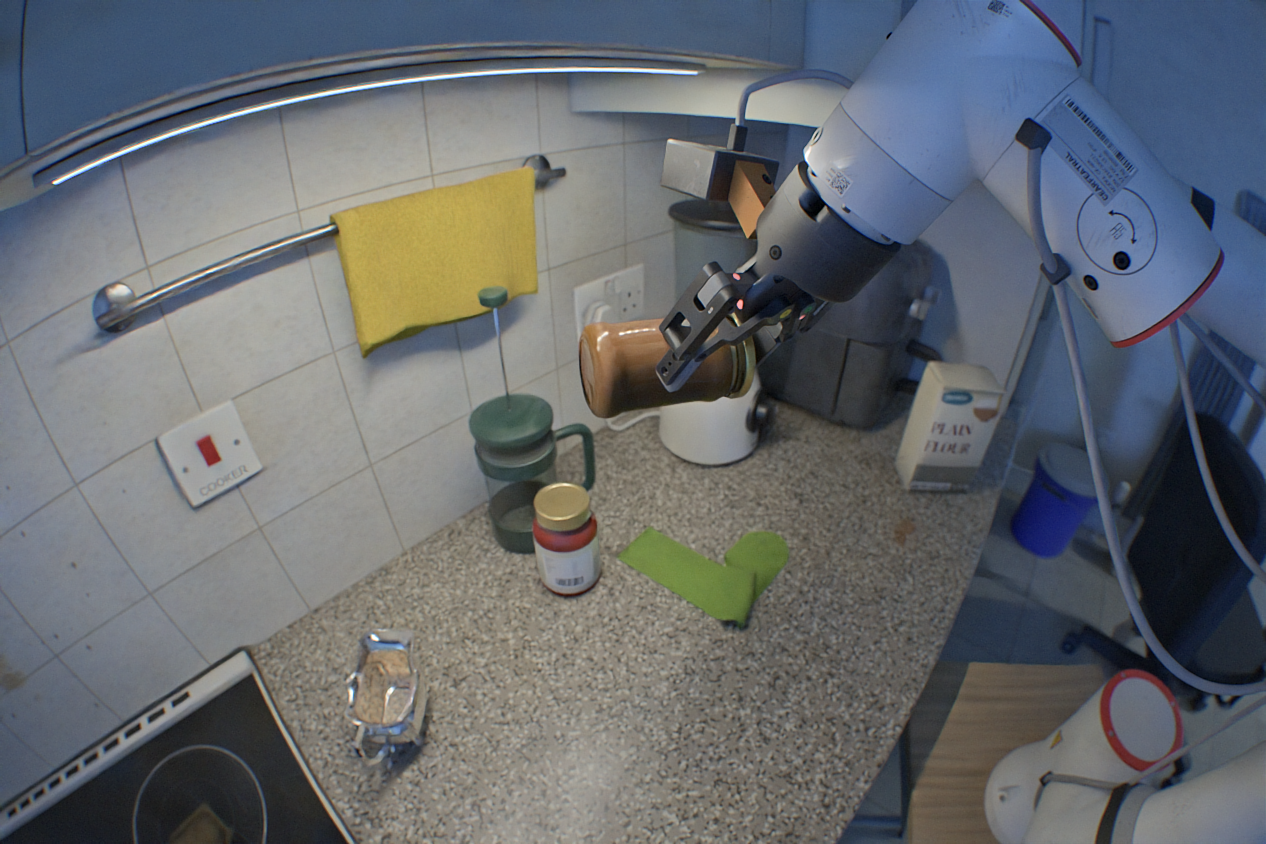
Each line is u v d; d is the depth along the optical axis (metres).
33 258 0.243
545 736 0.487
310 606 0.594
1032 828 0.310
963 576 0.630
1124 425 1.597
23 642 0.293
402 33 0.175
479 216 0.519
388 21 0.168
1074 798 0.293
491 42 0.207
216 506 0.460
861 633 0.575
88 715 0.366
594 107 0.576
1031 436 1.921
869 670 0.534
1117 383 1.566
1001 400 0.663
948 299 0.929
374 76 0.227
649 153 0.736
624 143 0.693
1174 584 0.874
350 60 0.180
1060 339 1.681
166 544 0.424
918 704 0.573
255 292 0.423
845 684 0.523
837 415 0.885
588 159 0.660
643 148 0.723
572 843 0.399
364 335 0.479
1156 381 1.439
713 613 0.606
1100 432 1.679
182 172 0.325
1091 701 0.363
